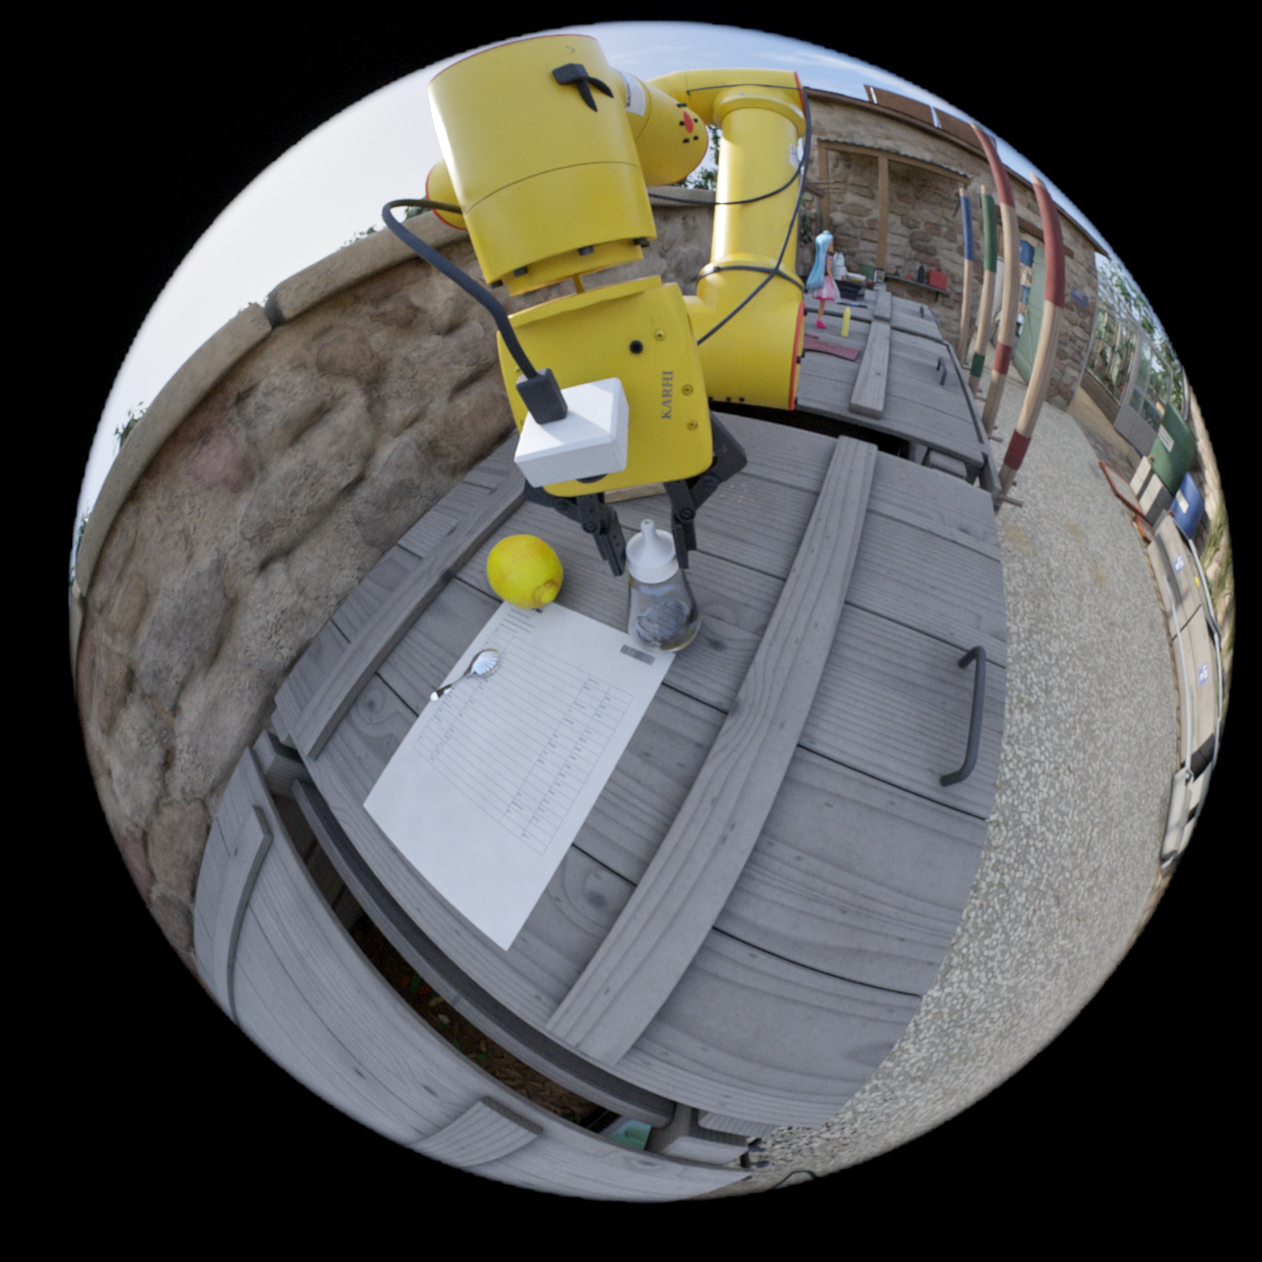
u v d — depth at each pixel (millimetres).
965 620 314
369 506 516
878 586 353
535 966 204
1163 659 786
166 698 239
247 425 287
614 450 111
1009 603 1251
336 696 343
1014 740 948
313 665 397
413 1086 104
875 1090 359
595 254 104
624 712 317
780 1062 137
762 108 149
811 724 288
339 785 299
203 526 278
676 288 129
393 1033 147
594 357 139
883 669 303
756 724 278
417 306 435
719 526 428
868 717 282
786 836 243
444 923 223
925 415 540
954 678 285
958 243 1813
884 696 290
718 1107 115
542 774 294
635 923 208
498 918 227
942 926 173
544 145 61
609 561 247
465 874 248
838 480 426
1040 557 1350
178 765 249
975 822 212
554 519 476
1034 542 1405
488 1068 341
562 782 288
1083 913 432
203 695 310
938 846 211
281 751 367
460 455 650
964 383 715
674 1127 121
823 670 313
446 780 297
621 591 393
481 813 278
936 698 278
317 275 245
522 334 132
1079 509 1495
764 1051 146
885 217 1673
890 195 1802
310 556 458
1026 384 2634
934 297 2500
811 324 879
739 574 385
